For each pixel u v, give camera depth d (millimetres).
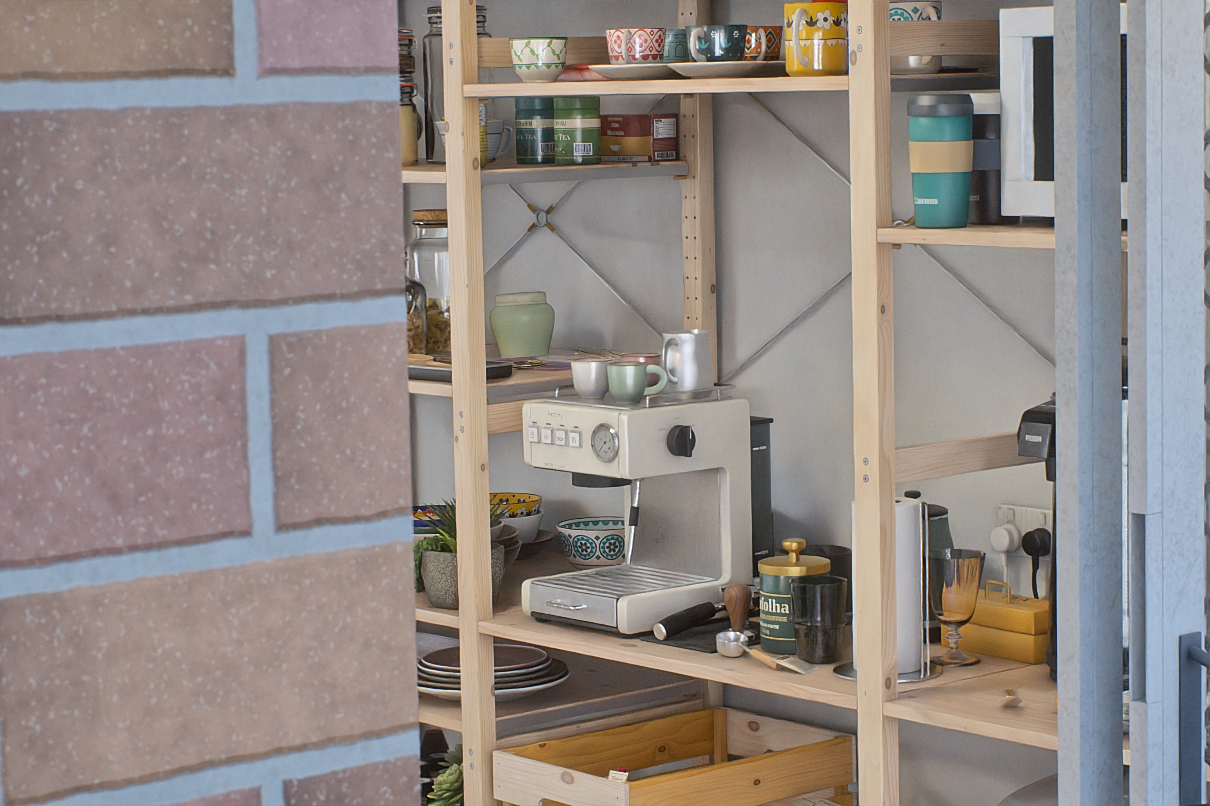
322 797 1158
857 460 3843
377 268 1158
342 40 1140
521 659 4760
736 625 4260
